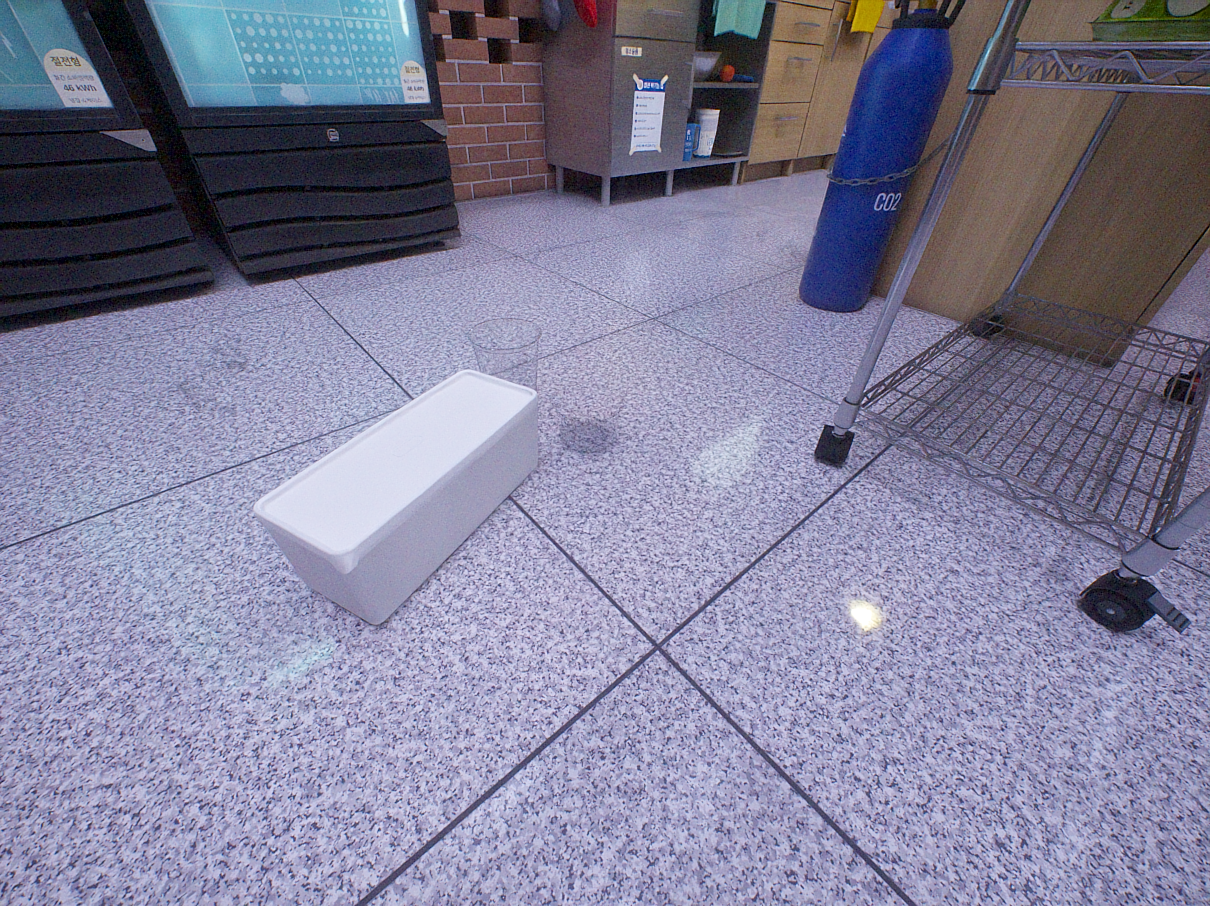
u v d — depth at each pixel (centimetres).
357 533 46.5
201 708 45.4
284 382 90.9
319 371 94.5
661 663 50.1
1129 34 41.7
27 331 104.2
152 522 63.1
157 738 43.3
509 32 189.7
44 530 61.6
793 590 57.6
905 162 103.6
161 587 55.5
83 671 47.8
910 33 93.6
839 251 116.4
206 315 113.0
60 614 52.5
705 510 67.7
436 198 145.6
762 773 42.5
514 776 41.8
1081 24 90.0
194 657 49.2
